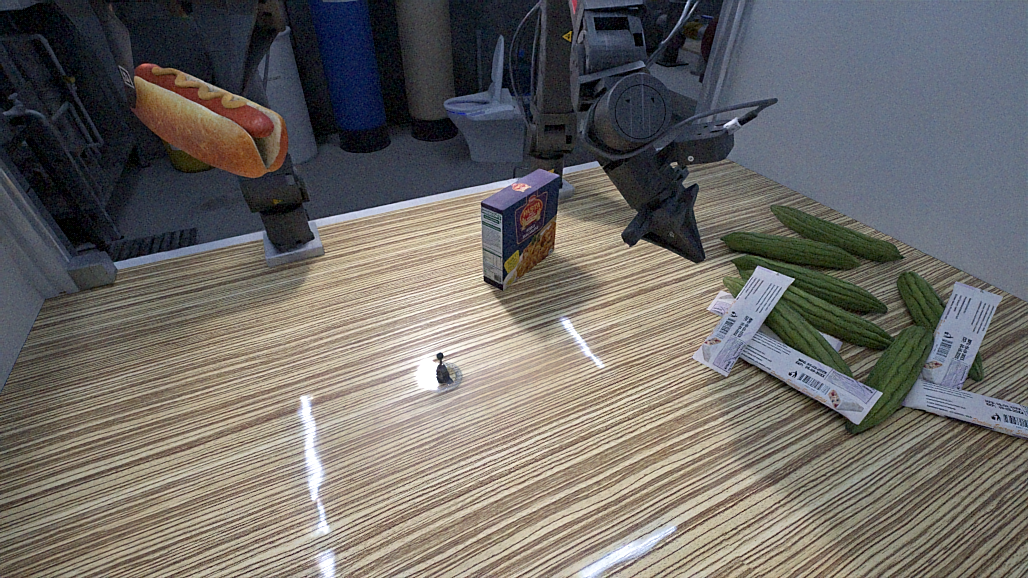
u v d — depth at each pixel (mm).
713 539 389
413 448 456
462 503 413
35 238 588
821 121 811
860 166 774
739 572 370
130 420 481
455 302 630
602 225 789
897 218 745
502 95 2773
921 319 577
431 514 405
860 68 736
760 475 434
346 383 519
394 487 424
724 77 945
